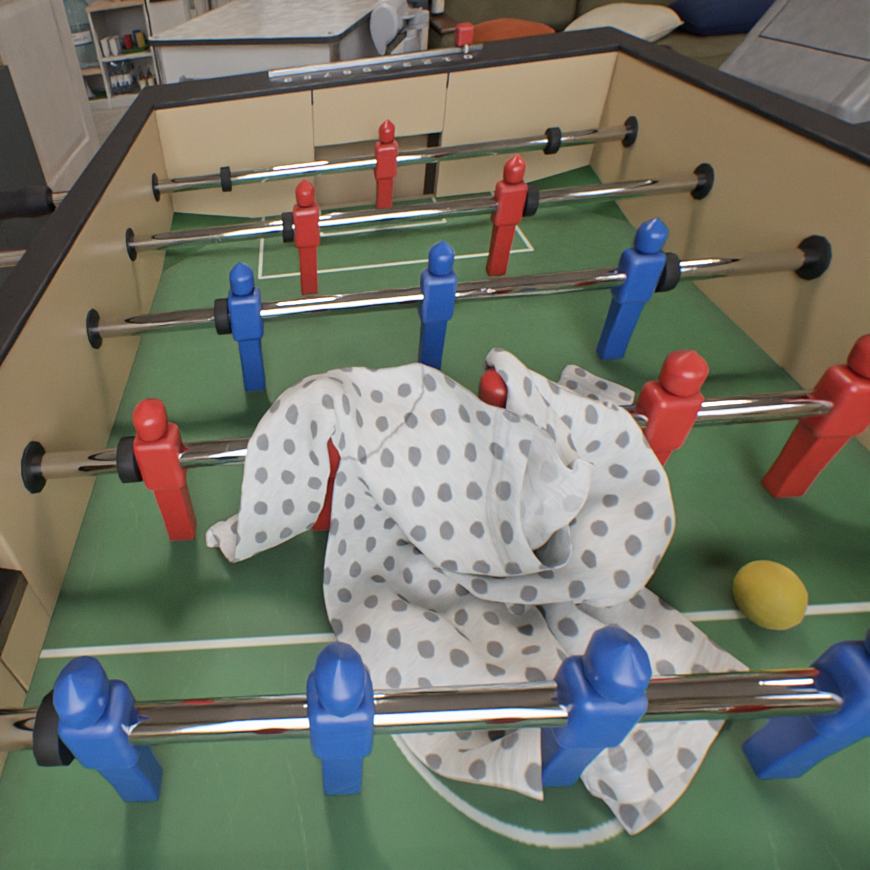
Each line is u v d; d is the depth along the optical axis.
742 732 0.279
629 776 0.250
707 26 2.175
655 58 0.602
